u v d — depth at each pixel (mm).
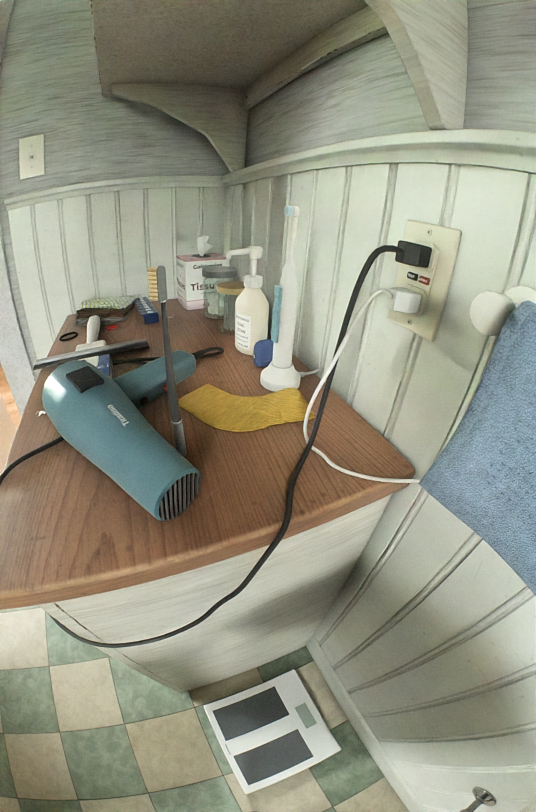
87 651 719
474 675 263
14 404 1741
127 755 480
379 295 341
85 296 728
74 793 322
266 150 506
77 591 197
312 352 510
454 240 226
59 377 272
